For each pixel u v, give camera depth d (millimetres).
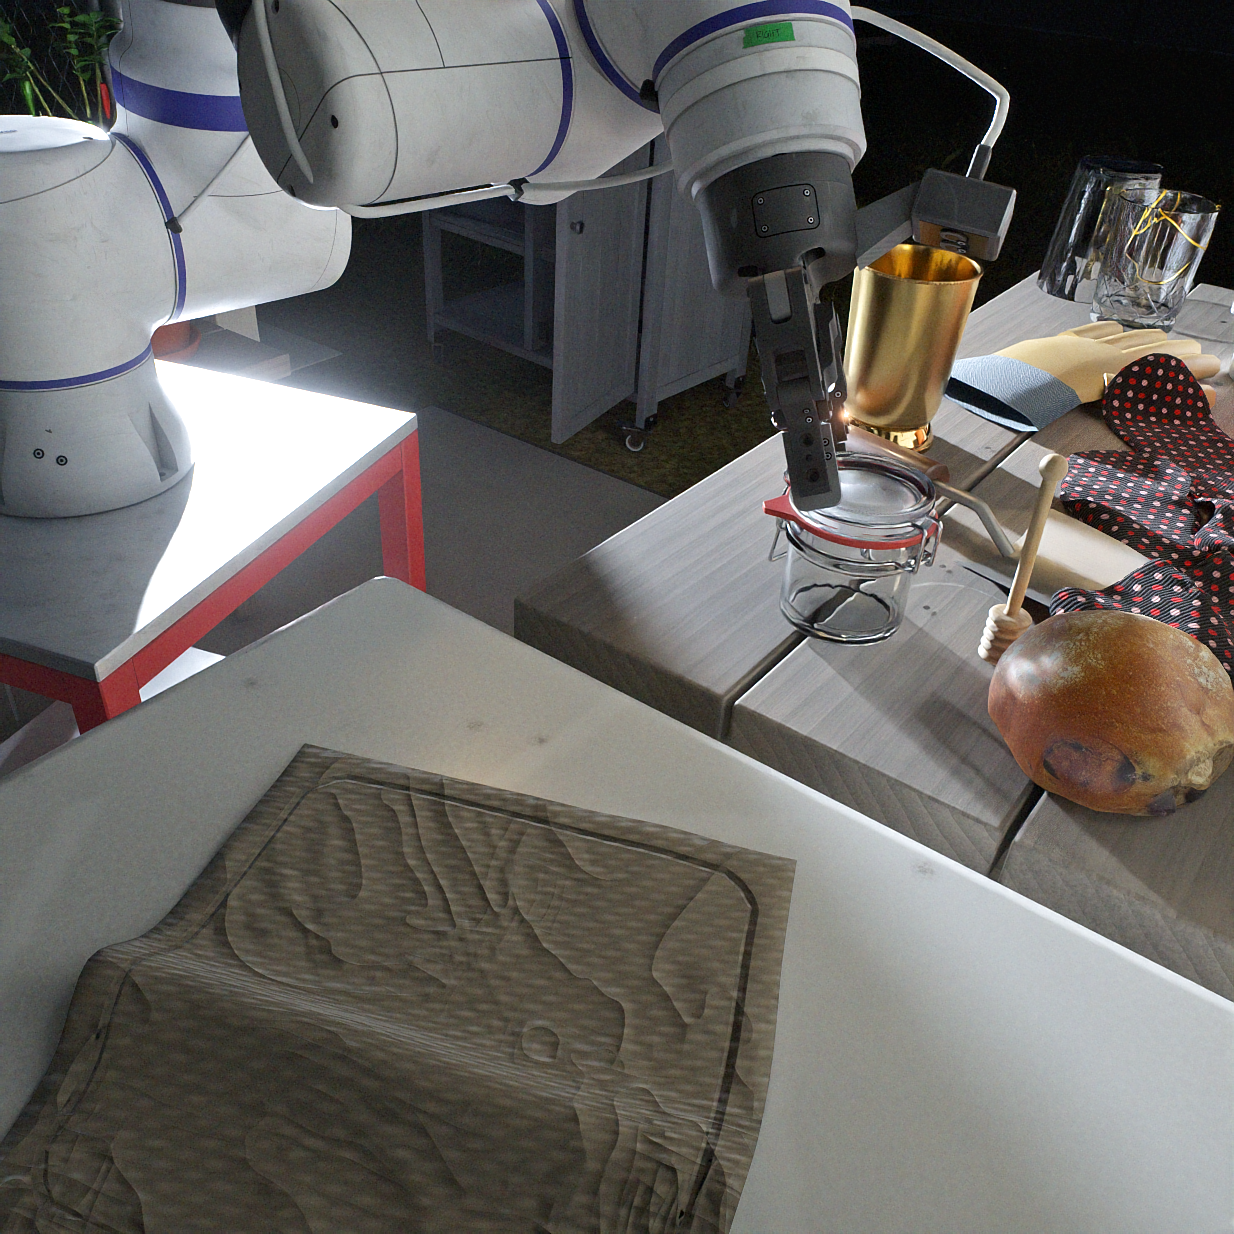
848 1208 296
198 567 892
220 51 871
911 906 383
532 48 559
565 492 2408
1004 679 493
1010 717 490
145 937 348
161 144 902
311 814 401
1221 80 8156
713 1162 287
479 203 2802
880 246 536
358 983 343
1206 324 1005
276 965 346
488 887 379
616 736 448
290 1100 303
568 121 590
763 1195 297
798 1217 293
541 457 2539
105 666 792
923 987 356
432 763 429
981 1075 331
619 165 2127
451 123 538
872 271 684
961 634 575
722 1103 315
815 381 485
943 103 6579
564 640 571
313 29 492
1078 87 7475
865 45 2223
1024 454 758
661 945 362
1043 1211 298
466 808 408
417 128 527
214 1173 292
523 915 369
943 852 480
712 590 597
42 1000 335
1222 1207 302
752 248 522
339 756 428
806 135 512
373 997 338
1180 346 890
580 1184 286
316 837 393
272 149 547
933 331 690
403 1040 310
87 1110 304
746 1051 331
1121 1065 336
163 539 924
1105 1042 342
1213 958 422
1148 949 438
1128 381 806
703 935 366
